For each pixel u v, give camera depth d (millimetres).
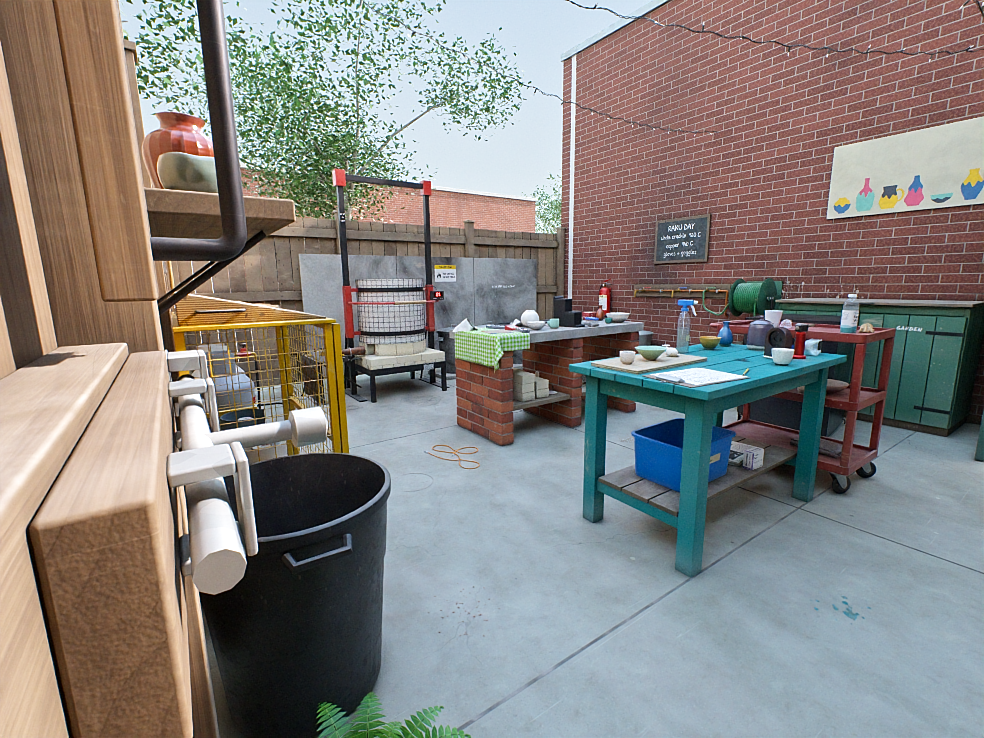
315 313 4874
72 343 334
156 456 133
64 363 244
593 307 6458
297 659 1063
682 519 1719
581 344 3412
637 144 5577
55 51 308
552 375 3589
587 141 6209
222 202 286
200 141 637
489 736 1129
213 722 428
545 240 6668
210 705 424
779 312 2528
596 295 6388
